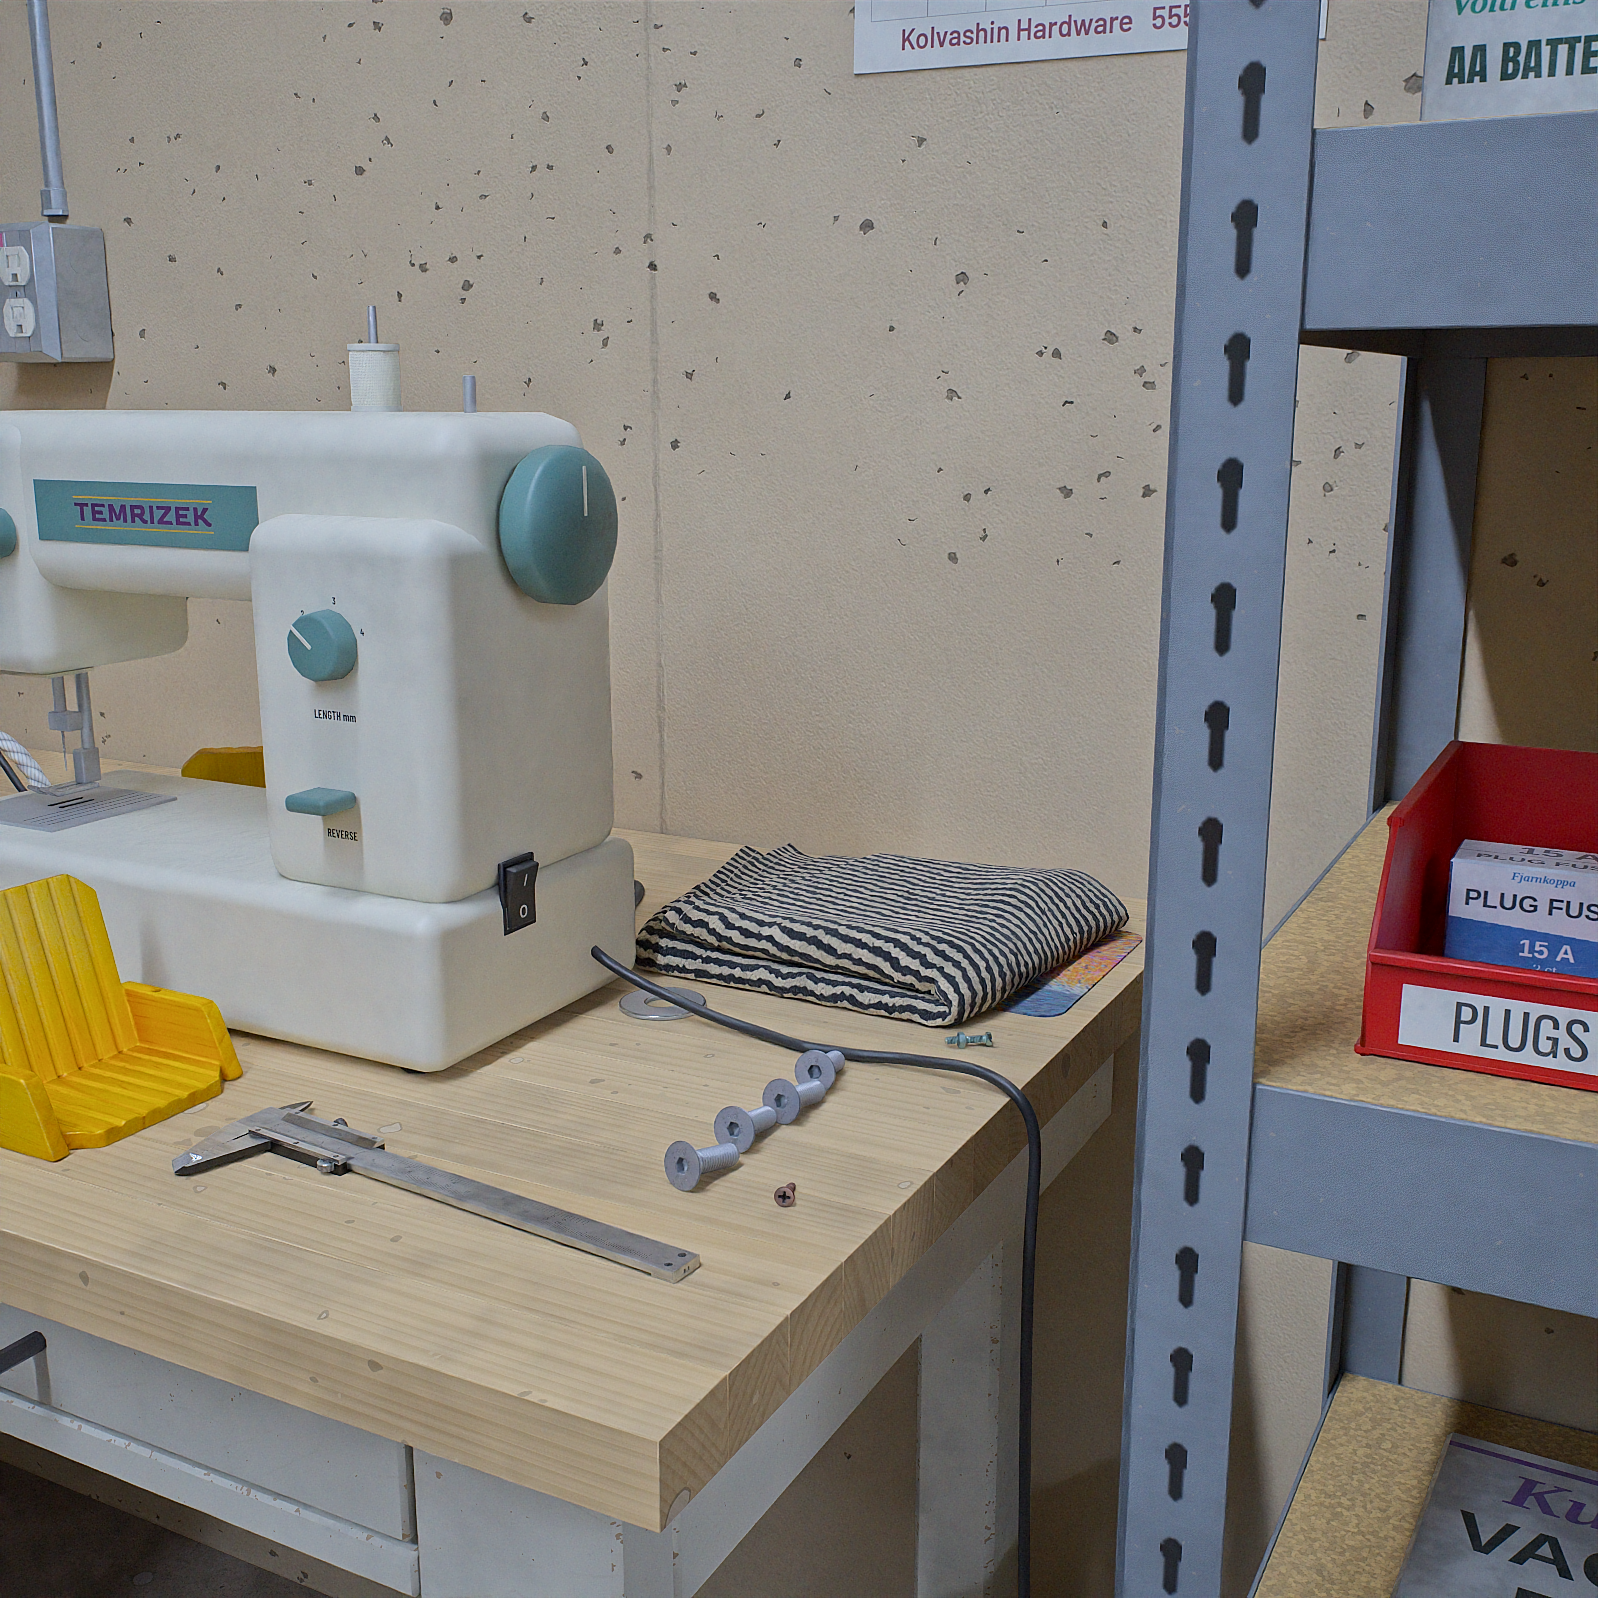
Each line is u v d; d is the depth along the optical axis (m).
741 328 1.121
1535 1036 0.571
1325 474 0.970
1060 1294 1.155
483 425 0.767
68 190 1.372
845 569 1.121
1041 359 1.032
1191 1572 0.621
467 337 1.222
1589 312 0.485
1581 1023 0.563
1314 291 0.517
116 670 1.457
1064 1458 1.180
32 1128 0.702
